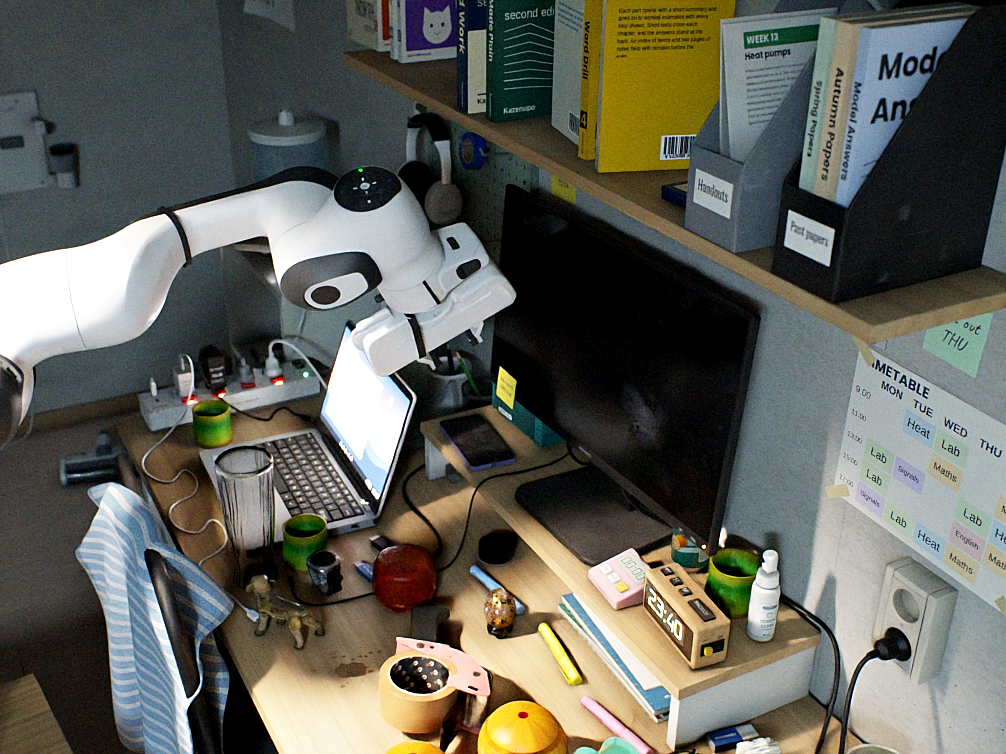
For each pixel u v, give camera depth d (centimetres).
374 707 150.8
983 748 129.6
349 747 144.6
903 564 131.9
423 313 141.5
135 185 341.5
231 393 216.6
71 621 278.6
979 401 119.8
